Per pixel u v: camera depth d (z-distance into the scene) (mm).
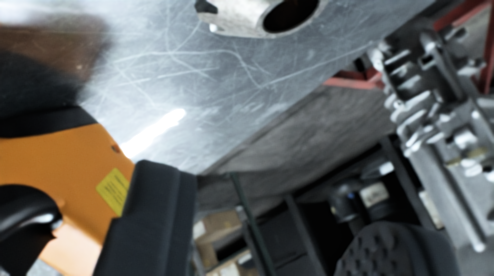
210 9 194
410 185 4205
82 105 252
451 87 1785
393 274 104
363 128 3899
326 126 3527
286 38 267
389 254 107
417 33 1925
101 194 231
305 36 273
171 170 98
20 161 211
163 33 224
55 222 219
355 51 313
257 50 267
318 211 5219
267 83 307
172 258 85
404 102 1846
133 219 87
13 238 212
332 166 4610
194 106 298
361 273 115
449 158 1764
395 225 110
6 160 207
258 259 5169
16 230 207
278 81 310
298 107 3015
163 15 213
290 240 4967
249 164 3649
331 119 3433
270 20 204
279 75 303
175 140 332
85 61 221
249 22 191
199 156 374
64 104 246
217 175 3601
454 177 1759
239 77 286
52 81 226
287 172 4226
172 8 211
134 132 299
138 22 211
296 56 290
